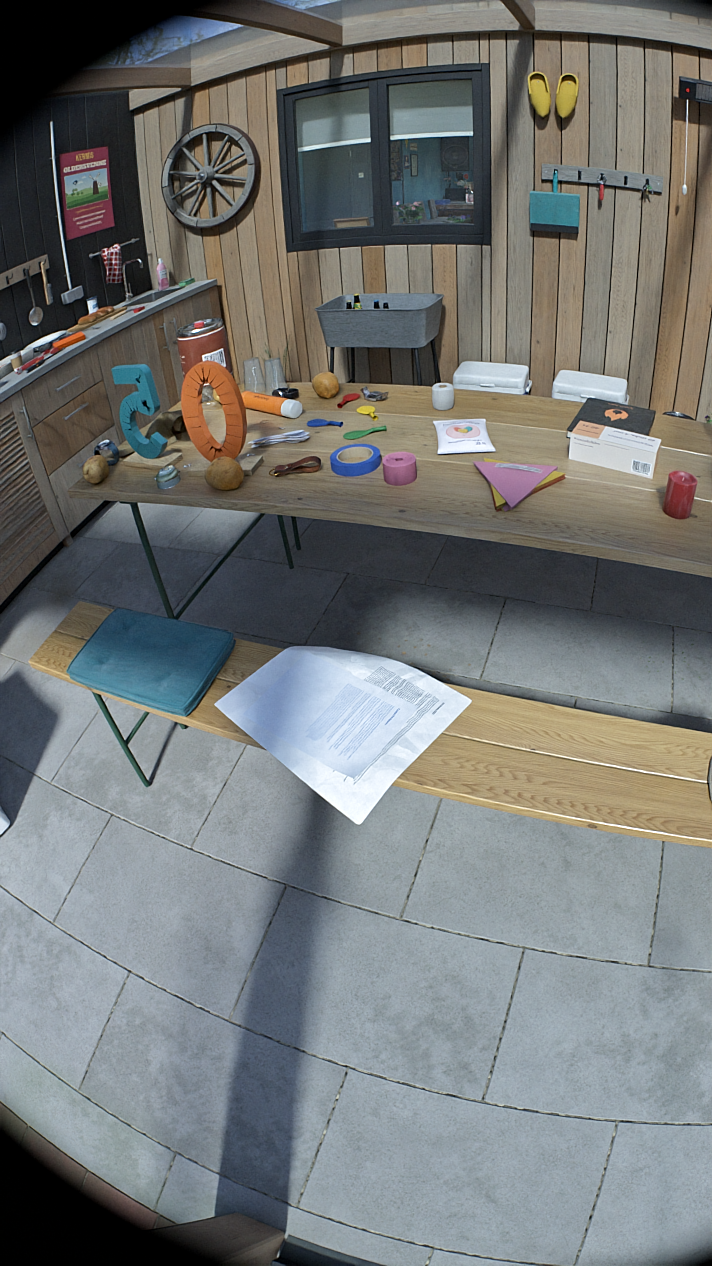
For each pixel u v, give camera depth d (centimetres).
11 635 207.9
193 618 213.0
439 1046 110.4
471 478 127.6
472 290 290.4
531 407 156.5
